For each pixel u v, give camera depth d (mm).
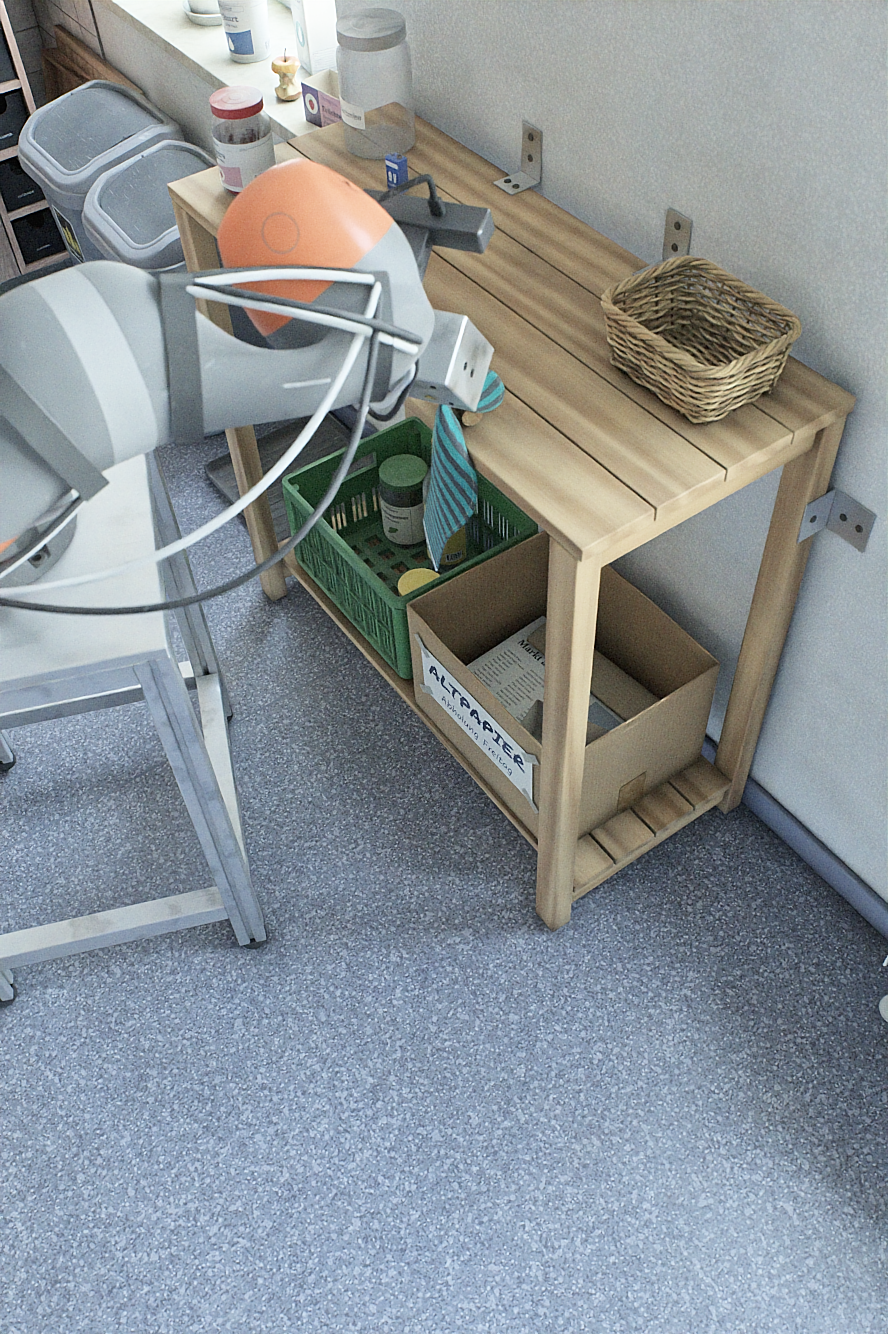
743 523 1553
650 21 1273
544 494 1182
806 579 1499
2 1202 1540
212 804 1456
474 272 1442
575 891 1701
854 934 1725
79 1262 1489
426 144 1652
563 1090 1600
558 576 1195
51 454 792
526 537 1876
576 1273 1456
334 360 849
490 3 1482
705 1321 1416
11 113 2546
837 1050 1618
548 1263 1464
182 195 1593
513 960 1724
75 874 1849
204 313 1737
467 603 1827
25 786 1961
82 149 2363
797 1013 1653
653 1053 1626
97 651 1230
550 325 1365
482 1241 1484
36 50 3025
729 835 1841
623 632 1829
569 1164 1538
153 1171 1556
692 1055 1622
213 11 2320
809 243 1235
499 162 1627
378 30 1518
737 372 1282
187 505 2385
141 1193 1539
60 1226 1518
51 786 1959
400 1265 1470
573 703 1330
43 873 1853
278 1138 1576
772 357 1200
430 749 1972
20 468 794
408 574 1933
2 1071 1652
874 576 1392
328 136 1680
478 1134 1568
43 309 781
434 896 1796
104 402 793
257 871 1838
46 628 1254
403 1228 1498
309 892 1810
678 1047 1630
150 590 1283
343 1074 1627
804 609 1532
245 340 2386
